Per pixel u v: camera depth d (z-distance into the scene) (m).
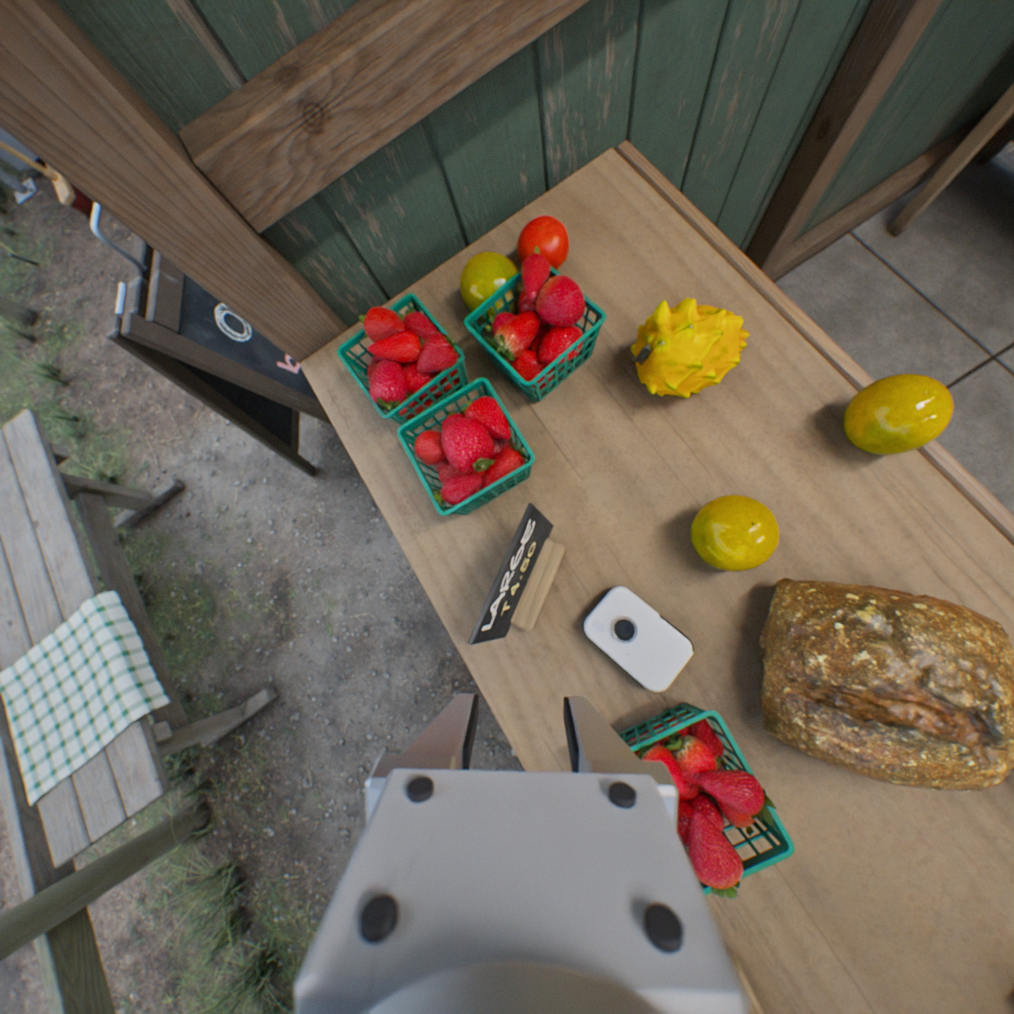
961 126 1.146
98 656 0.977
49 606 1.037
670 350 0.349
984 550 0.347
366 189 0.447
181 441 1.627
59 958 0.942
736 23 0.520
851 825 0.325
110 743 0.937
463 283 0.418
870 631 0.286
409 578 1.365
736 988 0.056
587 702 0.157
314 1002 0.055
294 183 0.368
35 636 1.027
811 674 0.292
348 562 1.410
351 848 1.231
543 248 0.421
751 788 0.273
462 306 0.478
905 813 0.321
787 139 0.773
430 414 0.390
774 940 0.320
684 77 0.545
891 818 0.322
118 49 0.285
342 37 0.321
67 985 0.930
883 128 0.926
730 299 0.426
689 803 0.312
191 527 1.543
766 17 0.536
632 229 0.461
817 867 0.324
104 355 1.784
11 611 1.053
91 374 1.775
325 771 1.287
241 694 1.382
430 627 1.322
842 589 0.314
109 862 1.051
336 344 0.497
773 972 0.316
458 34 0.344
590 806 0.086
